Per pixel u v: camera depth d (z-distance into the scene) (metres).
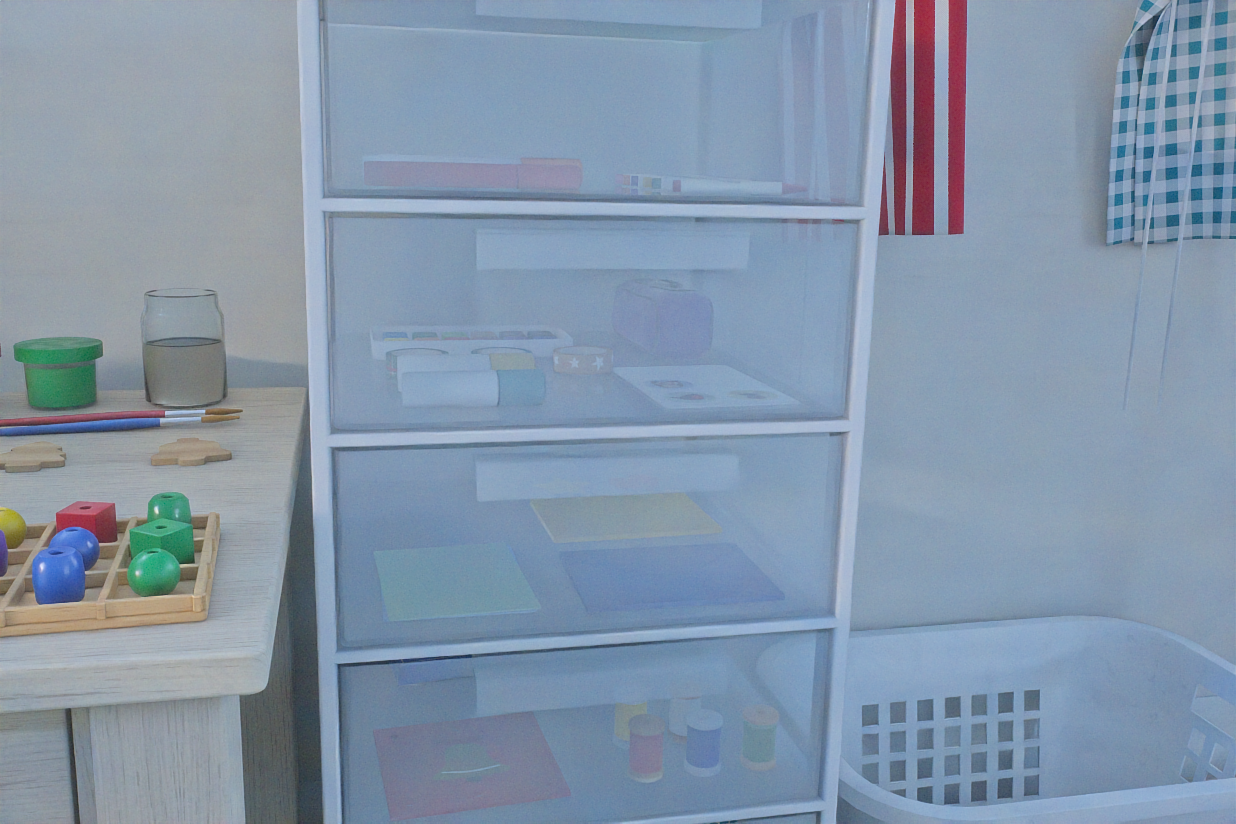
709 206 0.737
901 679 1.304
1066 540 1.368
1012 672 1.336
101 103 1.034
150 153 1.052
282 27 1.055
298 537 1.158
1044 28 1.223
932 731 1.377
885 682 1.300
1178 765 1.278
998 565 1.354
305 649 1.185
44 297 1.058
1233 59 1.213
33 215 1.041
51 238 1.048
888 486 1.298
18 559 0.598
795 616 0.823
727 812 0.837
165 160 1.056
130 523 0.643
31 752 0.541
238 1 1.042
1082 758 1.356
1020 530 1.350
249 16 1.046
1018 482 1.336
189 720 0.536
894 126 1.153
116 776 0.534
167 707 0.533
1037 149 1.251
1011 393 1.309
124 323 1.078
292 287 1.105
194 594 0.545
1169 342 1.342
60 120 1.029
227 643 0.523
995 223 1.259
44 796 0.547
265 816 1.084
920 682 1.310
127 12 1.023
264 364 1.115
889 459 1.291
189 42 1.040
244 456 0.836
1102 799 0.973
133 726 0.531
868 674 1.295
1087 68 1.244
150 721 0.532
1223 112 1.231
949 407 1.294
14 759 0.540
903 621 1.341
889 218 1.180
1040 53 1.228
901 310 1.256
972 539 1.338
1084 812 0.961
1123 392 1.342
